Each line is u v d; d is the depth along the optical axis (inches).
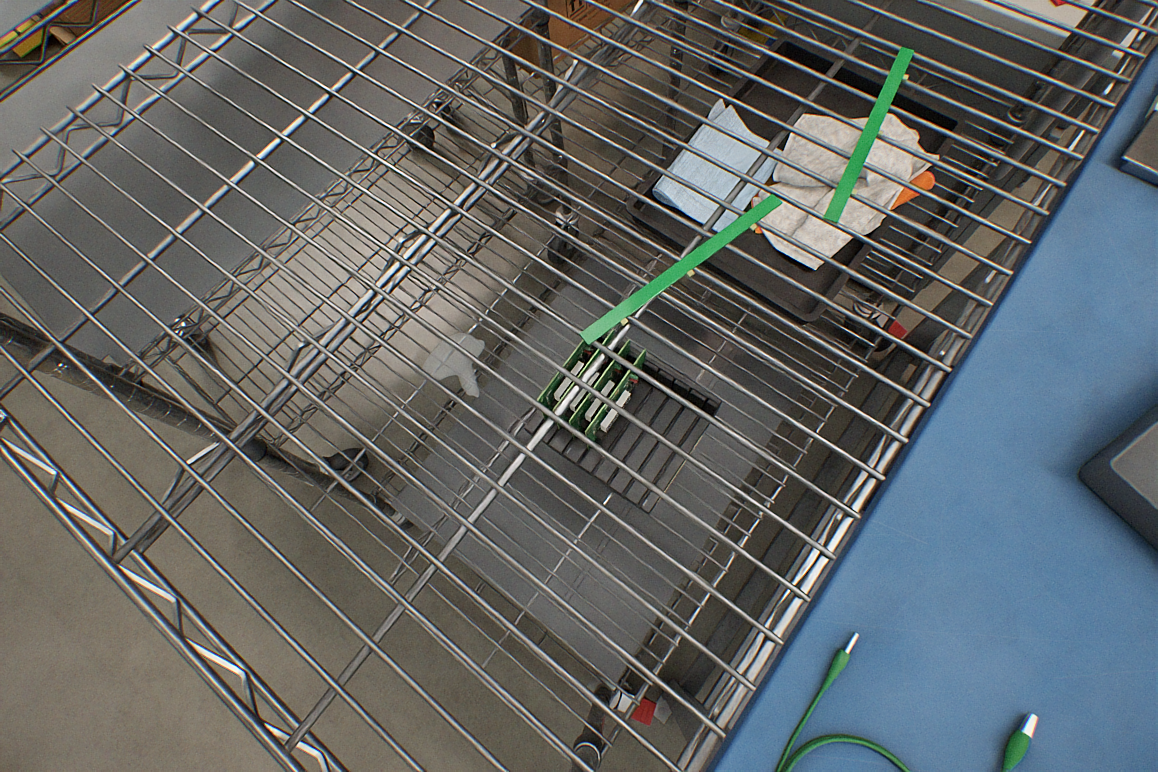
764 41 73.59
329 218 69.40
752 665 11.00
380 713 50.55
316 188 34.63
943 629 19.19
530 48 54.55
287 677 52.15
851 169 14.35
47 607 56.01
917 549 20.10
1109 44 15.16
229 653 12.78
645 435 28.21
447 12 38.92
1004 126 14.55
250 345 14.04
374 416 60.18
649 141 69.61
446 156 71.26
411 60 37.65
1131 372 21.62
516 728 49.34
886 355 55.92
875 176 29.58
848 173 14.31
